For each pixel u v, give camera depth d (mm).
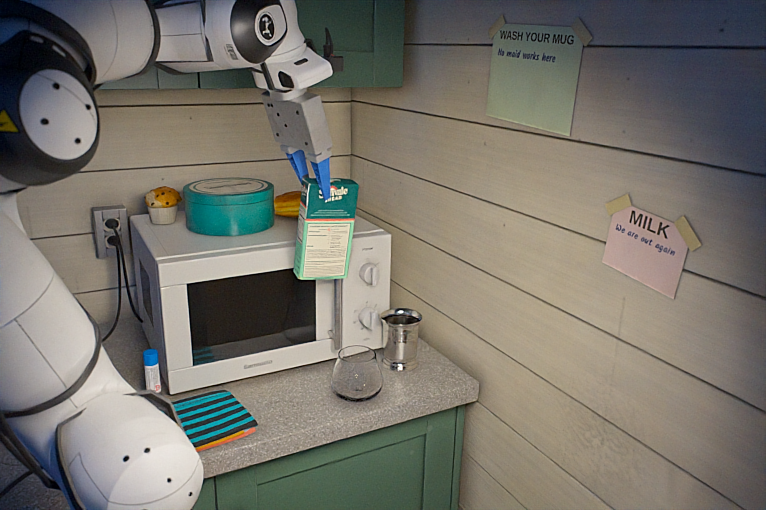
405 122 1426
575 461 1075
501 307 1202
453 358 1374
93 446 570
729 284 788
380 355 1364
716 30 761
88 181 1413
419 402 1201
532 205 1088
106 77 626
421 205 1411
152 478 553
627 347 944
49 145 475
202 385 1190
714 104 774
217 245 1191
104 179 1427
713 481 843
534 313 1120
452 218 1310
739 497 812
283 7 876
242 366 1219
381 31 1297
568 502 1102
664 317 879
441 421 1298
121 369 1281
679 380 870
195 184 1312
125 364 1302
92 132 510
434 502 1355
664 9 818
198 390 1210
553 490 1134
